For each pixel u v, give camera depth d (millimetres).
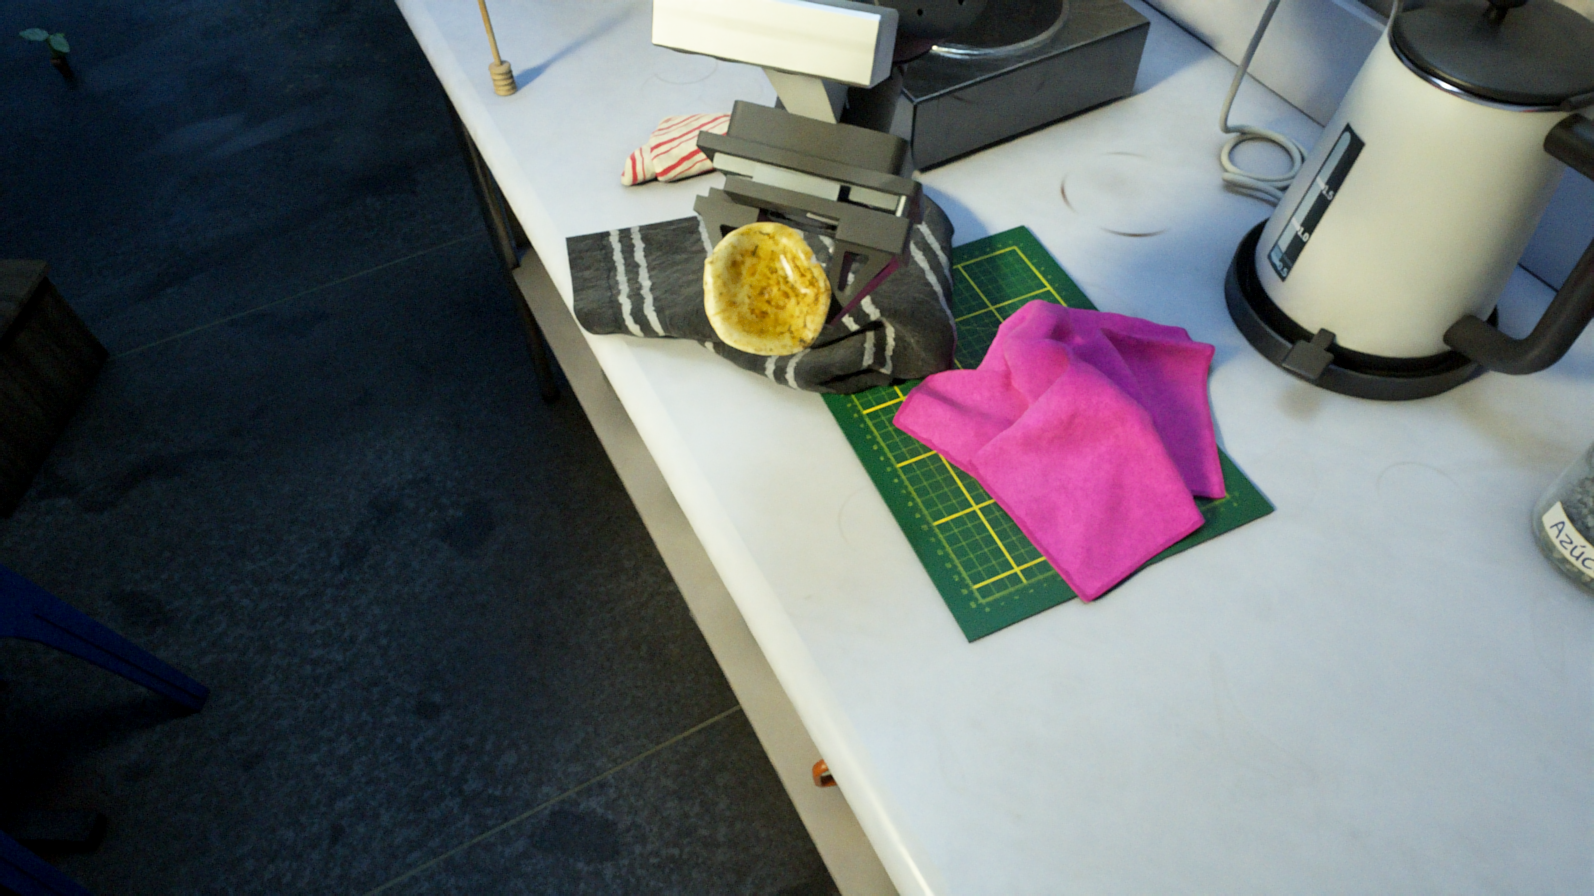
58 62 2533
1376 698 576
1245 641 598
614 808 1442
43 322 1823
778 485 671
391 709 1537
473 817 1438
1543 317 605
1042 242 809
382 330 2016
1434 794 543
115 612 1645
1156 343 705
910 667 592
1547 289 768
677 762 1480
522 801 1450
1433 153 591
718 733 1506
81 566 1698
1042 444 655
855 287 479
